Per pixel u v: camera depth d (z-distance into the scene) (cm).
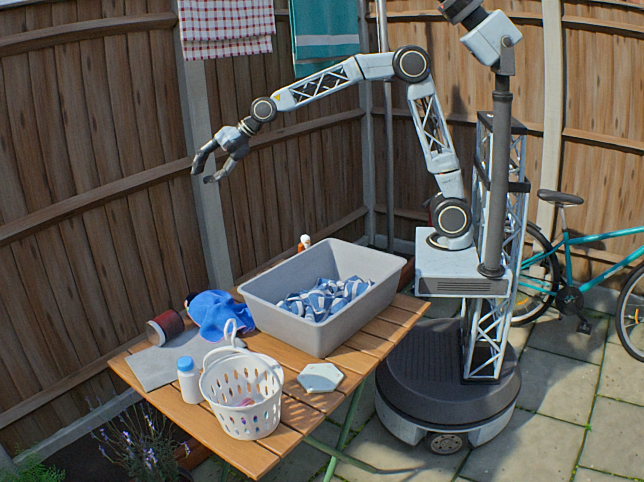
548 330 213.1
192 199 189.8
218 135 132.1
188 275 194.7
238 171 207.4
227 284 207.9
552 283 199.6
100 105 144.8
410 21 238.0
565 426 149.8
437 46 234.8
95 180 150.5
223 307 118.1
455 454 150.2
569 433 145.6
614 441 133.3
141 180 163.0
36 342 139.1
